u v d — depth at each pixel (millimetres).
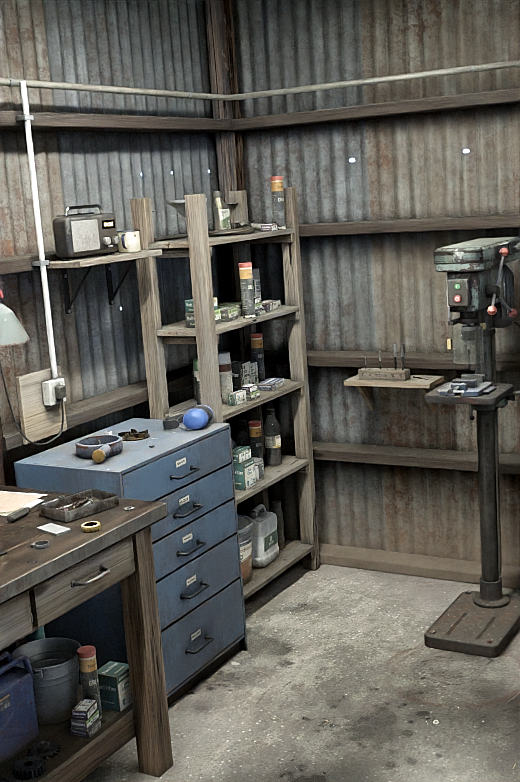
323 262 4906
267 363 4991
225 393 4445
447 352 4707
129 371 4493
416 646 4112
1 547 2908
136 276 4498
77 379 4178
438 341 4701
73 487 3531
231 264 5003
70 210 4114
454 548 4882
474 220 4359
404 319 4760
